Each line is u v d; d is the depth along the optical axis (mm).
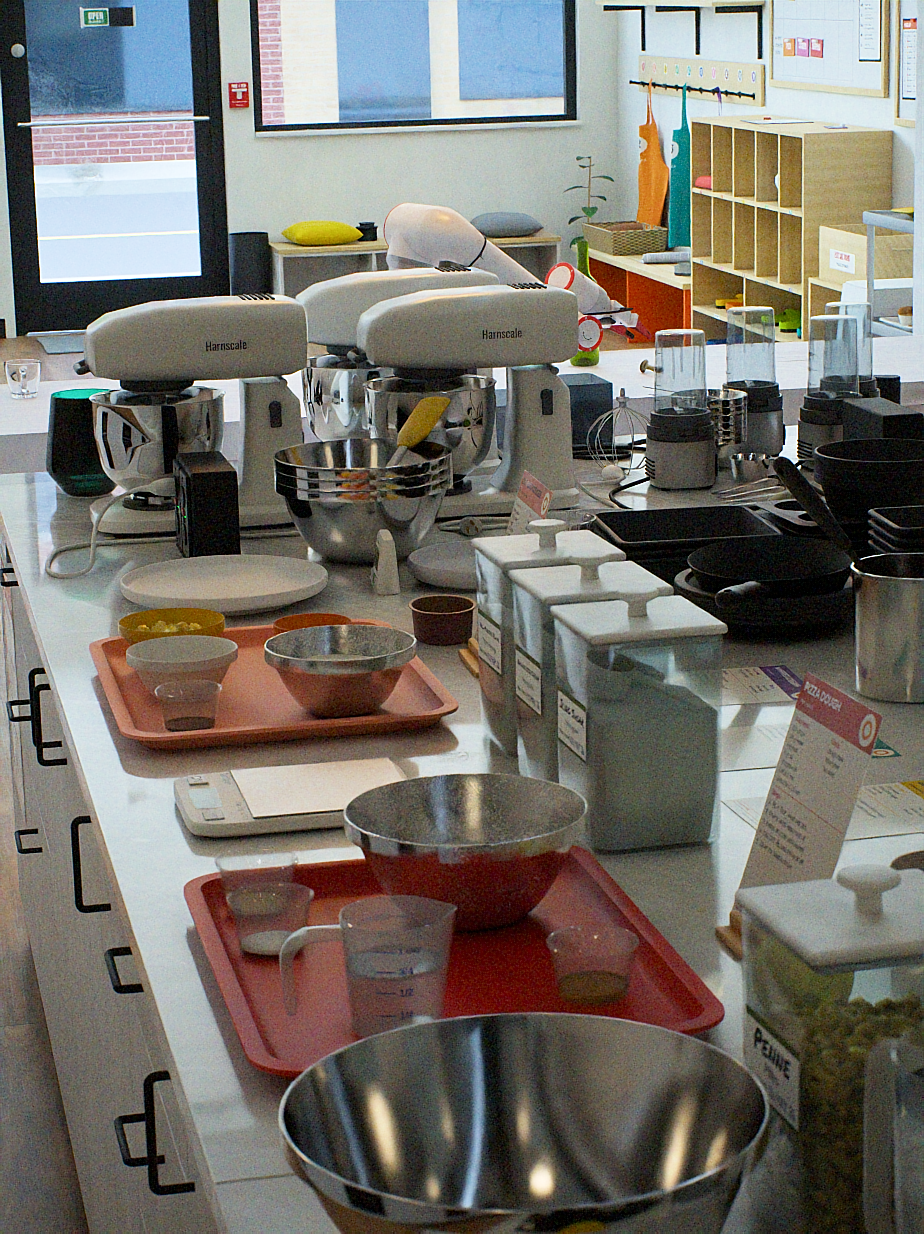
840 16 10847
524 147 14056
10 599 4453
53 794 3673
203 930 2168
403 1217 1438
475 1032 1685
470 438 3881
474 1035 1685
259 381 3877
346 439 3753
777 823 2168
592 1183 1664
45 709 3712
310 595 3362
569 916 2229
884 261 9872
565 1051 1683
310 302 4101
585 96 14067
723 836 2442
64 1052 3878
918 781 2589
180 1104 1944
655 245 13208
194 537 3588
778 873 2146
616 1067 1671
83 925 3254
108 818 2540
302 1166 1492
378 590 3432
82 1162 3639
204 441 3836
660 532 3564
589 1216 1423
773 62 11667
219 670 2910
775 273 11043
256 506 3877
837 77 10929
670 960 2076
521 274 5934
